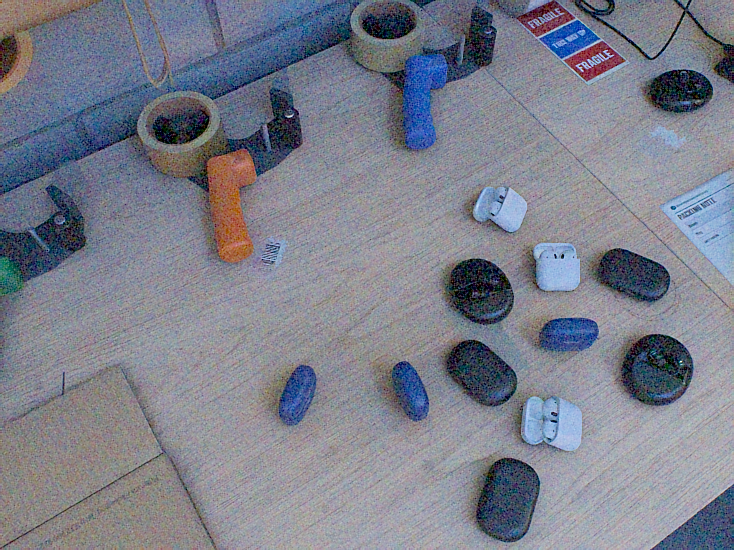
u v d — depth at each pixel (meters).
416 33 0.959
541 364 0.768
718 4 1.065
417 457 0.717
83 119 0.967
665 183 0.893
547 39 1.027
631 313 0.799
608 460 0.714
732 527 1.539
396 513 0.689
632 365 0.744
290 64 1.050
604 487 0.701
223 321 0.798
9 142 0.932
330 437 0.728
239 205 0.836
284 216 0.871
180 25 0.942
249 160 0.860
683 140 0.929
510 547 0.673
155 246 0.850
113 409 0.730
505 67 1.000
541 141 0.930
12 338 0.788
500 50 1.018
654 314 0.799
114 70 0.936
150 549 0.660
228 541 0.677
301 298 0.812
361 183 0.896
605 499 0.695
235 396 0.752
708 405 0.743
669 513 0.688
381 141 0.932
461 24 1.046
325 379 0.761
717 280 0.821
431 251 0.844
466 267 0.806
